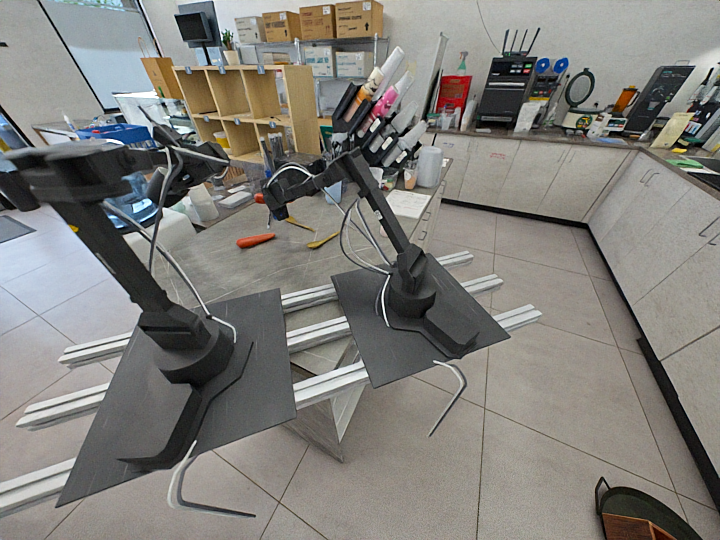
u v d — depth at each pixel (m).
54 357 1.577
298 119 1.526
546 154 2.484
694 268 1.387
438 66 2.864
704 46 2.222
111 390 0.497
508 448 1.187
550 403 1.344
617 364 1.517
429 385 1.424
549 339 1.659
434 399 1.364
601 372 1.478
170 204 0.693
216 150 0.545
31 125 3.155
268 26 3.346
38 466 1.143
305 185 0.600
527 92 2.758
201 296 0.763
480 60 2.924
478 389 1.405
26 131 3.158
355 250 0.951
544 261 2.323
